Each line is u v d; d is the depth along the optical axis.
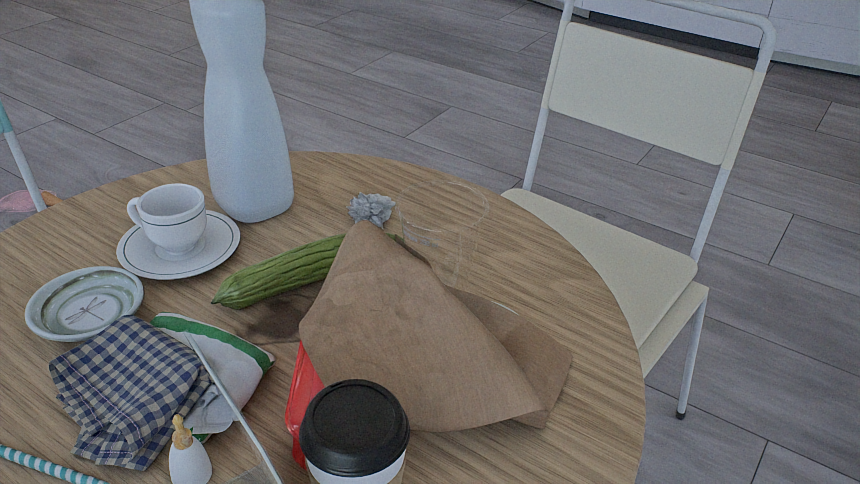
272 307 0.675
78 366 0.587
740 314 1.810
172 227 0.689
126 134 2.492
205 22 0.668
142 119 2.583
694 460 1.454
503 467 0.539
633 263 1.200
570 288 0.707
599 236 1.260
